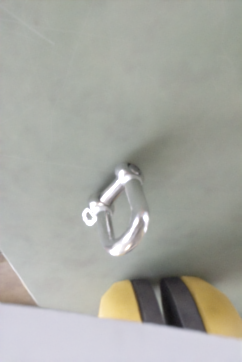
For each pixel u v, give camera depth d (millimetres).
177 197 236
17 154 218
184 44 171
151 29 167
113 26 166
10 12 164
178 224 253
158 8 161
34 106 195
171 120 198
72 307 337
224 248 268
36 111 197
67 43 172
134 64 178
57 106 195
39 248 279
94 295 321
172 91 186
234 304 317
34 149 215
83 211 240
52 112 197
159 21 164
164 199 238
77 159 218
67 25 167
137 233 179
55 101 193
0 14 165
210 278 294
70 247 277
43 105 195
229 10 161
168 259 280
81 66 179
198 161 216
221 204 238
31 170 226
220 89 185
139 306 258
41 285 314
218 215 245
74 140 209
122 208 245
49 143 211
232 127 199
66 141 210
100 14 163
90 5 161
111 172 224
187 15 163
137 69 179
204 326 239
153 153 213
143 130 203
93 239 269
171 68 178
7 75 184
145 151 212
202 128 200
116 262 287
